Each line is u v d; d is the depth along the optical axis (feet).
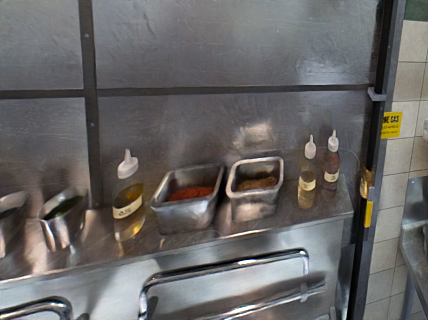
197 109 2.075
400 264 3.264
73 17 1.716
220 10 1.999
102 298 1.902
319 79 2.374
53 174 1.837
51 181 1.841
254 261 2.041
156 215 1.969
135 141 1.970
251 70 2.159
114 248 1.724
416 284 2.746
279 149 2.370
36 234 1.738
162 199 1.889
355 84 2.502
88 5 1.725
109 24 1.787
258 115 2.248
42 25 1.672
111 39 1.806
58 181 1.855
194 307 2.155
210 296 2.185
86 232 1.791
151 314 1.937
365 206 2.627
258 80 2.193
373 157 2.559
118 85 1.869
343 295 3.042
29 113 1.731
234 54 2.091
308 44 2.280
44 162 1.807
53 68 1.730
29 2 1.632
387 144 2.851
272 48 2.183
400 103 2.808
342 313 3.033
